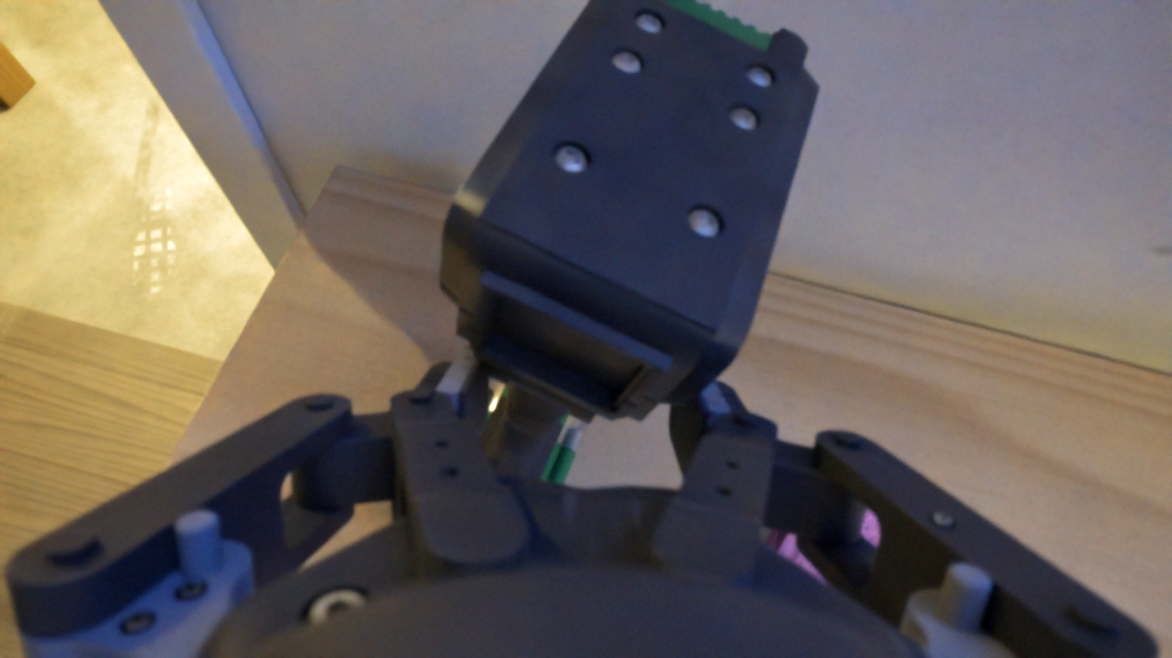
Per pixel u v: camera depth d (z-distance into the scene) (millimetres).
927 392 368
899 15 257
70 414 1104
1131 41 244
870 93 291
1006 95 276
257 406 329
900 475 107
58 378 1131
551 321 119
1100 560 331
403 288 369
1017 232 343
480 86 346
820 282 425
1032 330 414
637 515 91
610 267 115
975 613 80
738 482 90
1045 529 336
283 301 358
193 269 1256
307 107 397
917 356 378
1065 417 368
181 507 83
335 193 396
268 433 105
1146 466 358
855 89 291
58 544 72
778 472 118
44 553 71
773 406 355
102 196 1316
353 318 357
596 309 117
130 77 1473
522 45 315
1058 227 333
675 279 117
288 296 360
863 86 289
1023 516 338
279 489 100
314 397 117
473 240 116
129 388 1134
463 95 355
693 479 90
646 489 100
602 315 118
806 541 121
